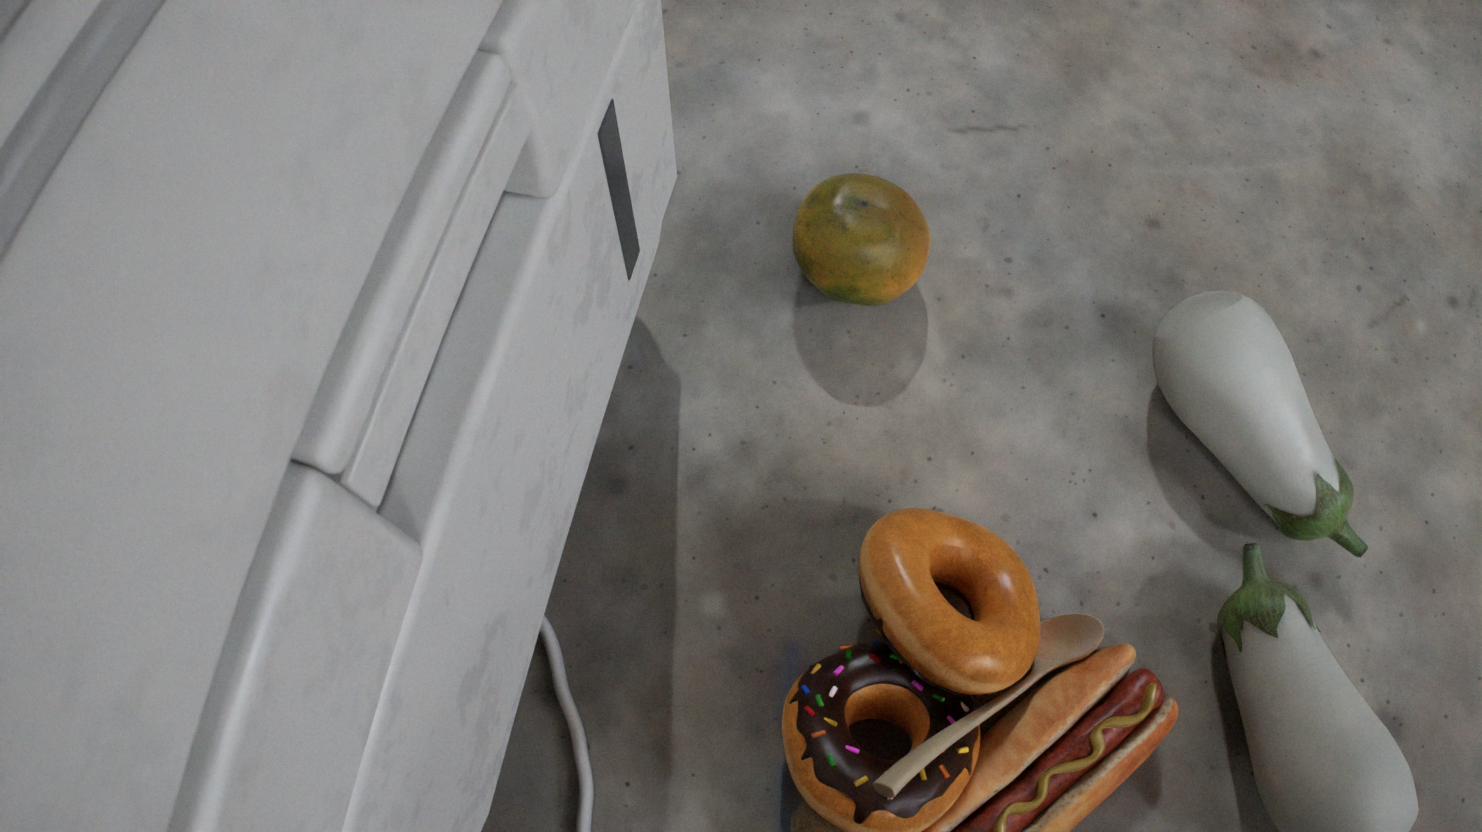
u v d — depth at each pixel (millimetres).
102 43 96
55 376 105
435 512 256
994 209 568
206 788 156
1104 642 467
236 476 154
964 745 392
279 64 138
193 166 124
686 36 620
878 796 366
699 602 473
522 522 336
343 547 197
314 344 173
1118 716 407
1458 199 587
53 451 107
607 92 319
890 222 486
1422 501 498
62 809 116
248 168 138
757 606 473
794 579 479
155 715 138
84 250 106
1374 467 506
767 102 597
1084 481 501
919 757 368
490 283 284
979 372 525
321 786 202
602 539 485
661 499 494
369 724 227
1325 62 633
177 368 131
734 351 527
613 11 301
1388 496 499
